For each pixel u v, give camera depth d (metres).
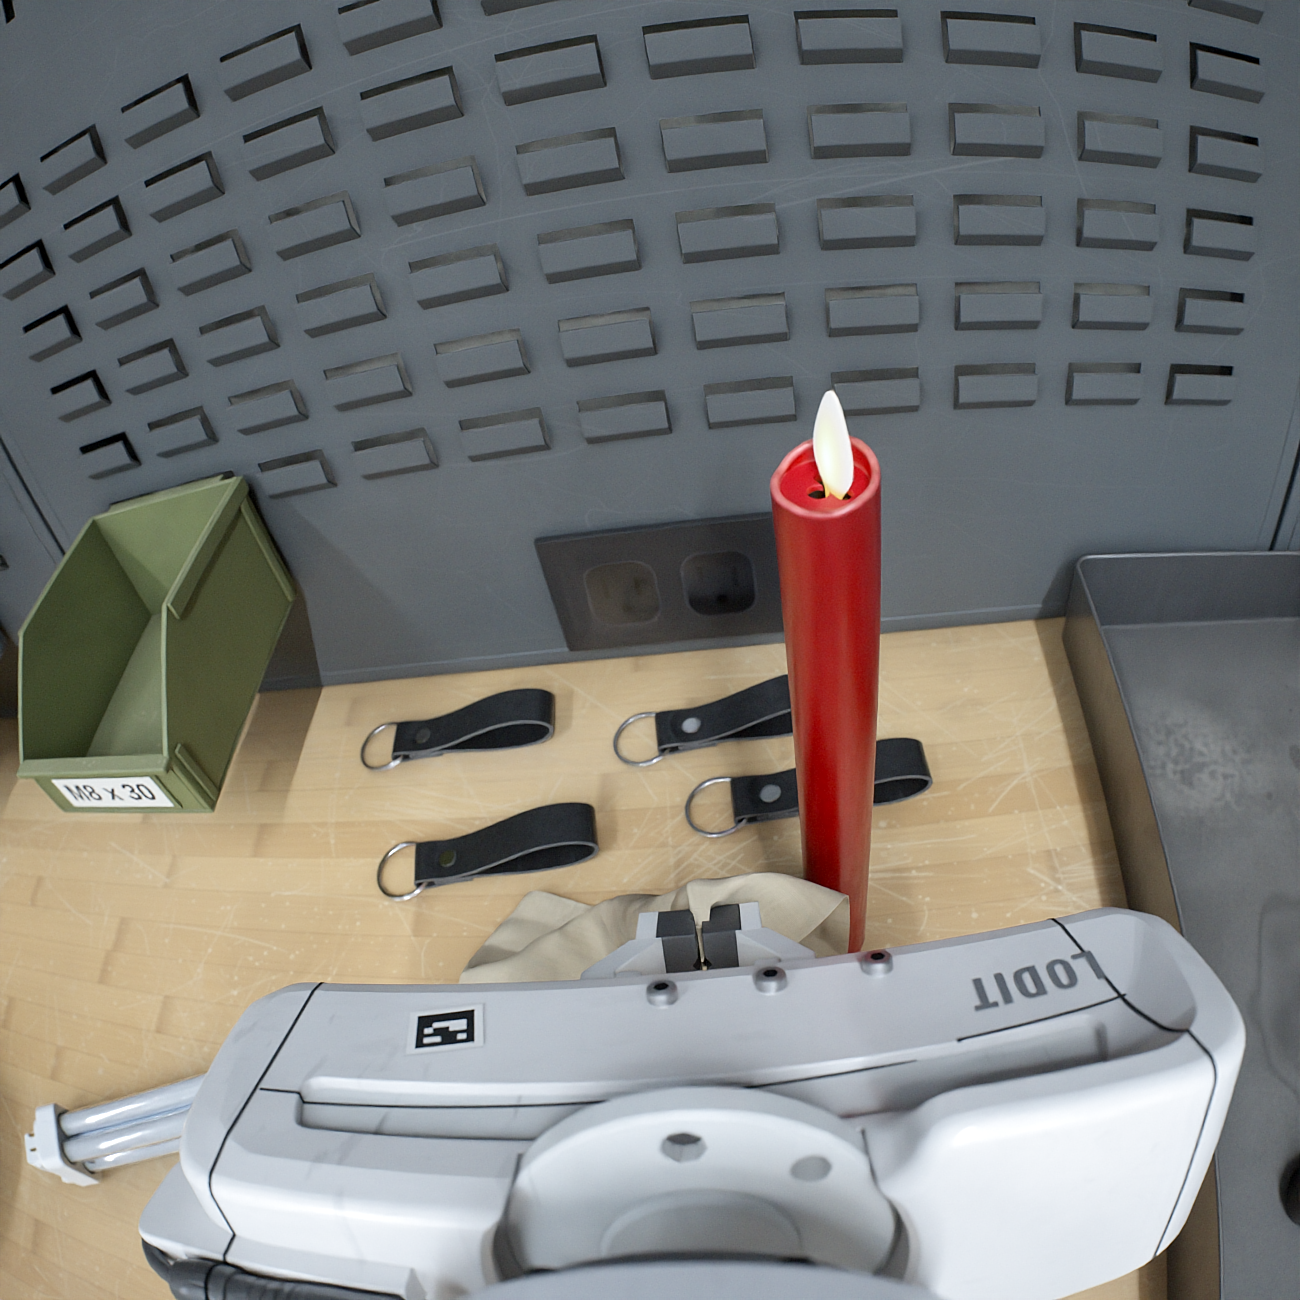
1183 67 0.224
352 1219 0.107
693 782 0.406
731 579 0.418
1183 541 0.395
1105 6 0.213
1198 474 0.365
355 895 0.388
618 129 0.269
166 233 0.283
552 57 0.243
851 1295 0.070
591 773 0.418
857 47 0.237
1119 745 0.338
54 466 0.364
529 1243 0.116
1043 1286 0.108
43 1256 0.249
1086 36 0.220
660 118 0.266
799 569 0.182
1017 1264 0.106
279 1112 0.129
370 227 0.293
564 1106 0.136
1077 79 0.238
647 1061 0.143
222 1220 0.111
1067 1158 0.101
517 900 0.376
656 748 0.423
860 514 0.170
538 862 0.386
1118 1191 0.103
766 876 0.227
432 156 0.274
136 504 0.375
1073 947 0.156
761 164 0.278
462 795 0.420
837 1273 0.073
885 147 0.267
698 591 0.423
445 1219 0.107
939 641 0.441
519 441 0.362
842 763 0.225
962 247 0.297
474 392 0.350
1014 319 0.312
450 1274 0.108
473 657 0.466
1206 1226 0.193
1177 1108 0.100
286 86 0.245
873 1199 0.112
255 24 0.222
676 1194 0.112
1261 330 0.304
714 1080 0.138
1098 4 0.213
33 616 0.330
